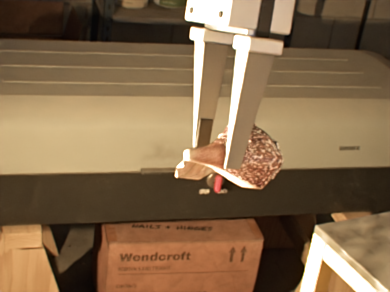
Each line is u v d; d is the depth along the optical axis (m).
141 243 2.056
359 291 1.171
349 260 1.183
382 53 4.188
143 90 1.853
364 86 2.073
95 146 1.744
